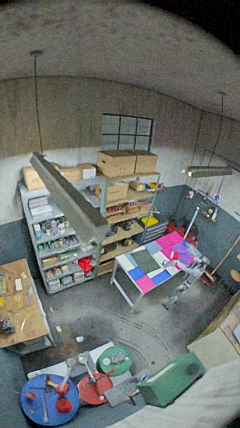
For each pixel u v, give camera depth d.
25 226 2.335
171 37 0.295
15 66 0.789
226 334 1.282
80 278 3.002
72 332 2.395
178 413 0.372
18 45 0.463
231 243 2.454
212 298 2.590
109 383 1.394
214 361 1.417
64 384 0.967
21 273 2.231
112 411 0.868
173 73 0.763
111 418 0.717
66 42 0.497
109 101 1.623
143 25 0.266
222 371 0.450
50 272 2.533
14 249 2.508
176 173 2.909
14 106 1.319
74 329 2.434
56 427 0.863
